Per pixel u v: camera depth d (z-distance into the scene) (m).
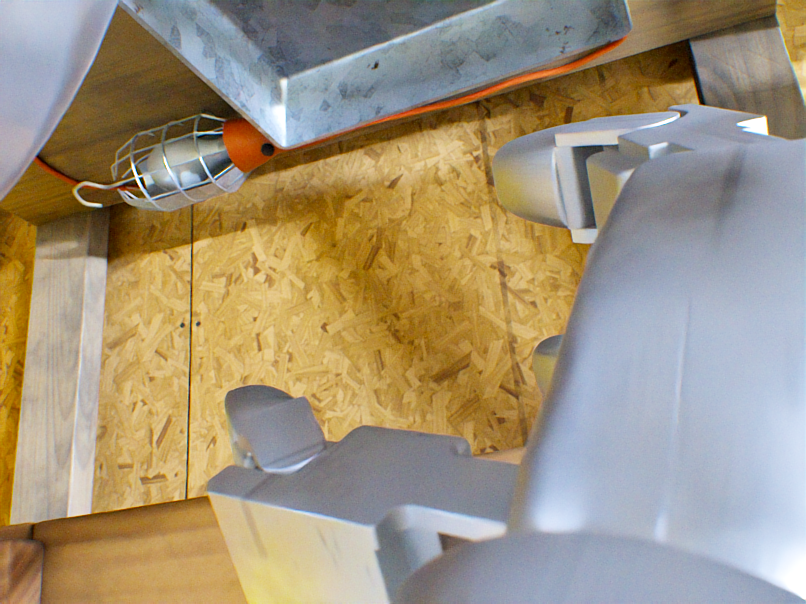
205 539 0.274
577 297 0.100
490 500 0.102
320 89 0.813
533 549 0.064
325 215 1.028
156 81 0.828
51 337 1.018
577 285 0.877
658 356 0.083
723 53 0.816
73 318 1.015
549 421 0.088
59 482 0.940
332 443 0.135
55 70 0.115
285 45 0.787
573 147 0.180
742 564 0.066
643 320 0.088
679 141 0.141
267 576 0.123
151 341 1.063
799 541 0.066
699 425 0.076
